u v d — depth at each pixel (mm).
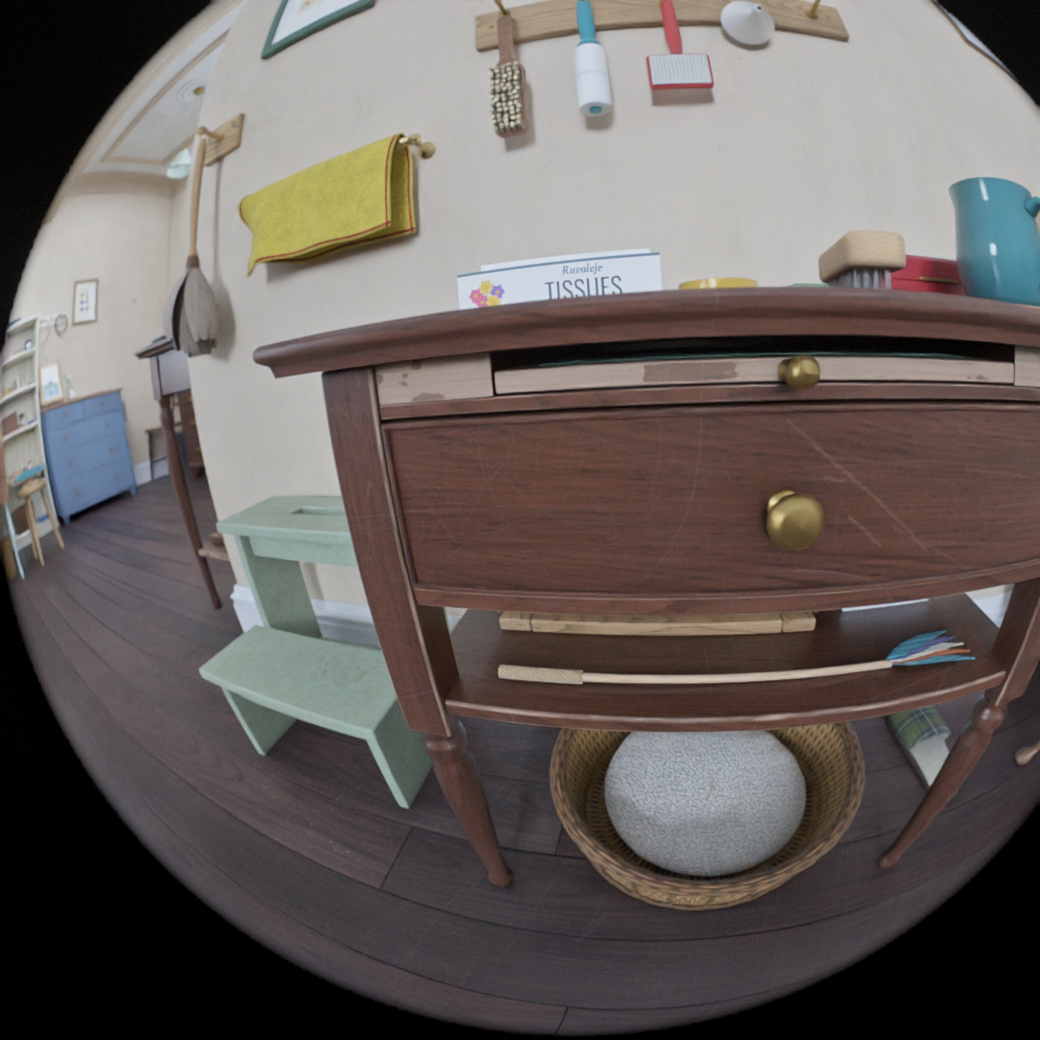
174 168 1715
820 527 206
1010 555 217
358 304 686
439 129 593
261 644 631
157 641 875
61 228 1421
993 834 244
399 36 551
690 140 544
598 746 620
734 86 508
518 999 226
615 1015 190
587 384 241
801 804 450
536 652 385
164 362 896
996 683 243
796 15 429
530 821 529
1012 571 220
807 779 519
